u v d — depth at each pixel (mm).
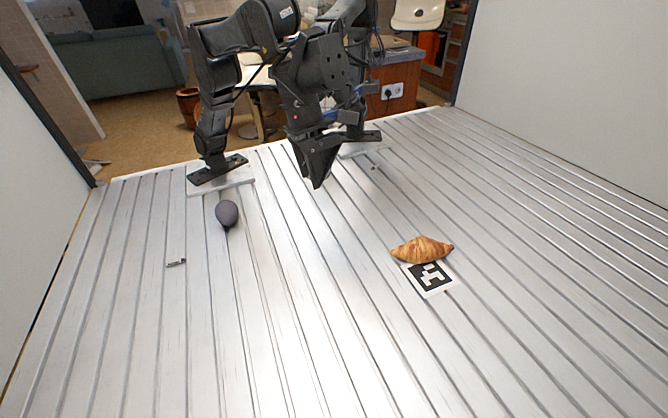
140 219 791
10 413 449
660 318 502
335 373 465
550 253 622
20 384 481
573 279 573
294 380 461
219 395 457
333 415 422
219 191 891
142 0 5983
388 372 462
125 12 5862
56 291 622
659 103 663
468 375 452
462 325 513
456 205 767
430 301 552
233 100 693
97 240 737
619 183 776
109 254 697
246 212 788
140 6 6028
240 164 945
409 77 1755
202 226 755
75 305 592
